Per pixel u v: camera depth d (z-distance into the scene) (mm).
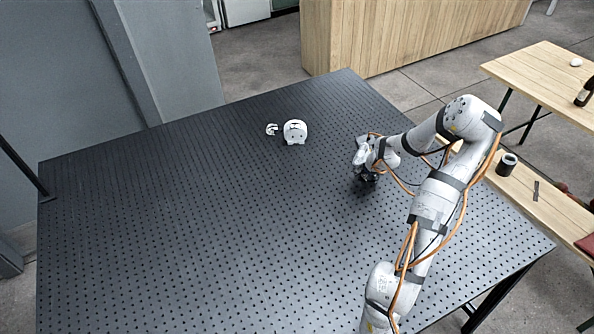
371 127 1622
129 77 1685
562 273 2020
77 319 1053
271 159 1496
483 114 765
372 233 1233
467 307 1681
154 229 1267
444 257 1162
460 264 1144
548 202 1798
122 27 1536
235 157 1509
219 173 1452
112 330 1028
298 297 1082
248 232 1248
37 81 1612
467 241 1201
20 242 2096
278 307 1063
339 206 1317
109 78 1757
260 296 1087
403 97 3218
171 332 1020
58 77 1644
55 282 1136
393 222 1262
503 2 3670
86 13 1540
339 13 2778
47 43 1539
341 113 1699
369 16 2940
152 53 1679
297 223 1269
